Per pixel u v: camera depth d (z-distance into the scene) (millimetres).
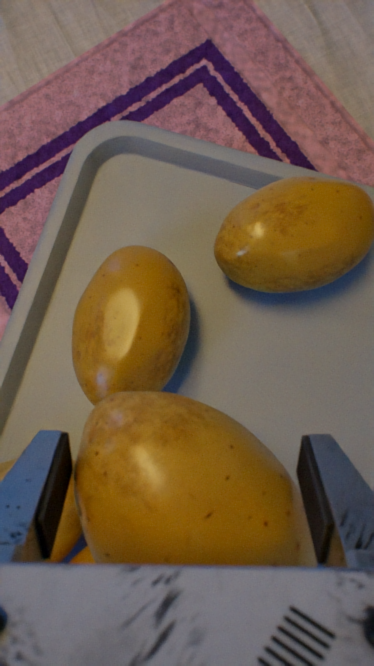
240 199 339
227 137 486
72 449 313
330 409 315
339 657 80
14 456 313
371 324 323
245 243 280
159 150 337
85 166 333
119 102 494
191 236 335
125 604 87
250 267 286
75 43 510
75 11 517
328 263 285
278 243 277
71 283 331
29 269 320
